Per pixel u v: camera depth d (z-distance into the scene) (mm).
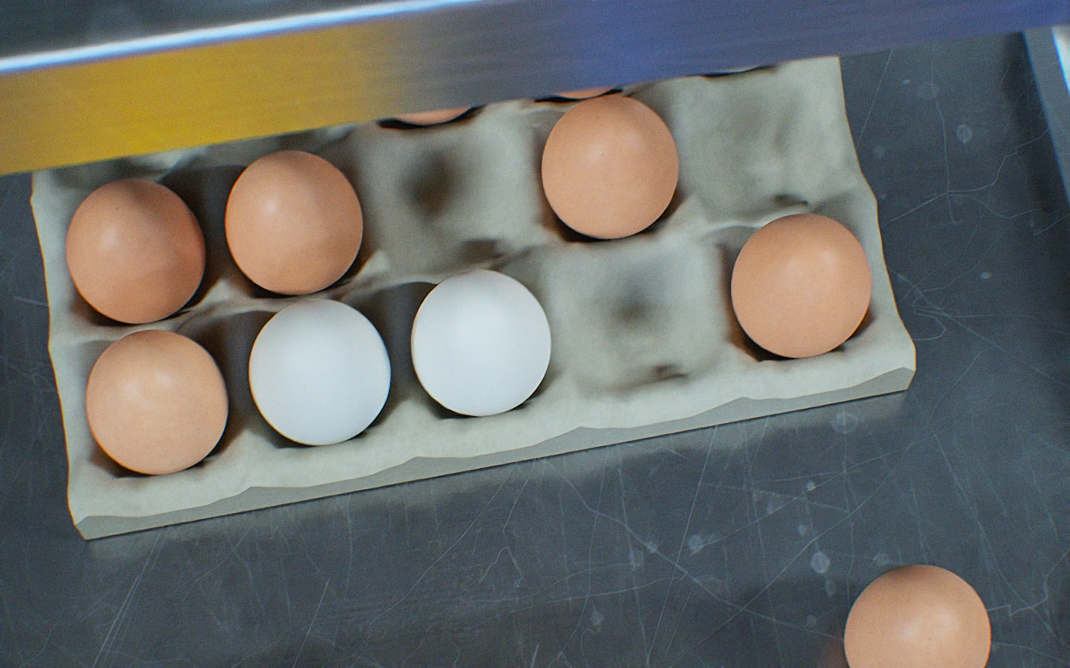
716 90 735
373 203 722
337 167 725
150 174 740
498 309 668
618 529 707
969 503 710
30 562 704
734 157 745
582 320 719
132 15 252
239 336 703
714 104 735
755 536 706
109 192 683
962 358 726
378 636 696
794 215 689
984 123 753
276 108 271
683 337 720
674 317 724
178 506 693
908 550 705
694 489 712
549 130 729
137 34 252
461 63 267
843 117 736
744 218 722
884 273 718
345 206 694
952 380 723
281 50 257
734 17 267
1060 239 739
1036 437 717
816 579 702
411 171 734
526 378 683
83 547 706
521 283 712
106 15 252
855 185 717
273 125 275
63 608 699
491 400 684
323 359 663
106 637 696
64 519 709
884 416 719
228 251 718
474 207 739
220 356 704
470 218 738
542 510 709
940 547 705
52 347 700
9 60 251
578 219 707
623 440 714
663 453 715
